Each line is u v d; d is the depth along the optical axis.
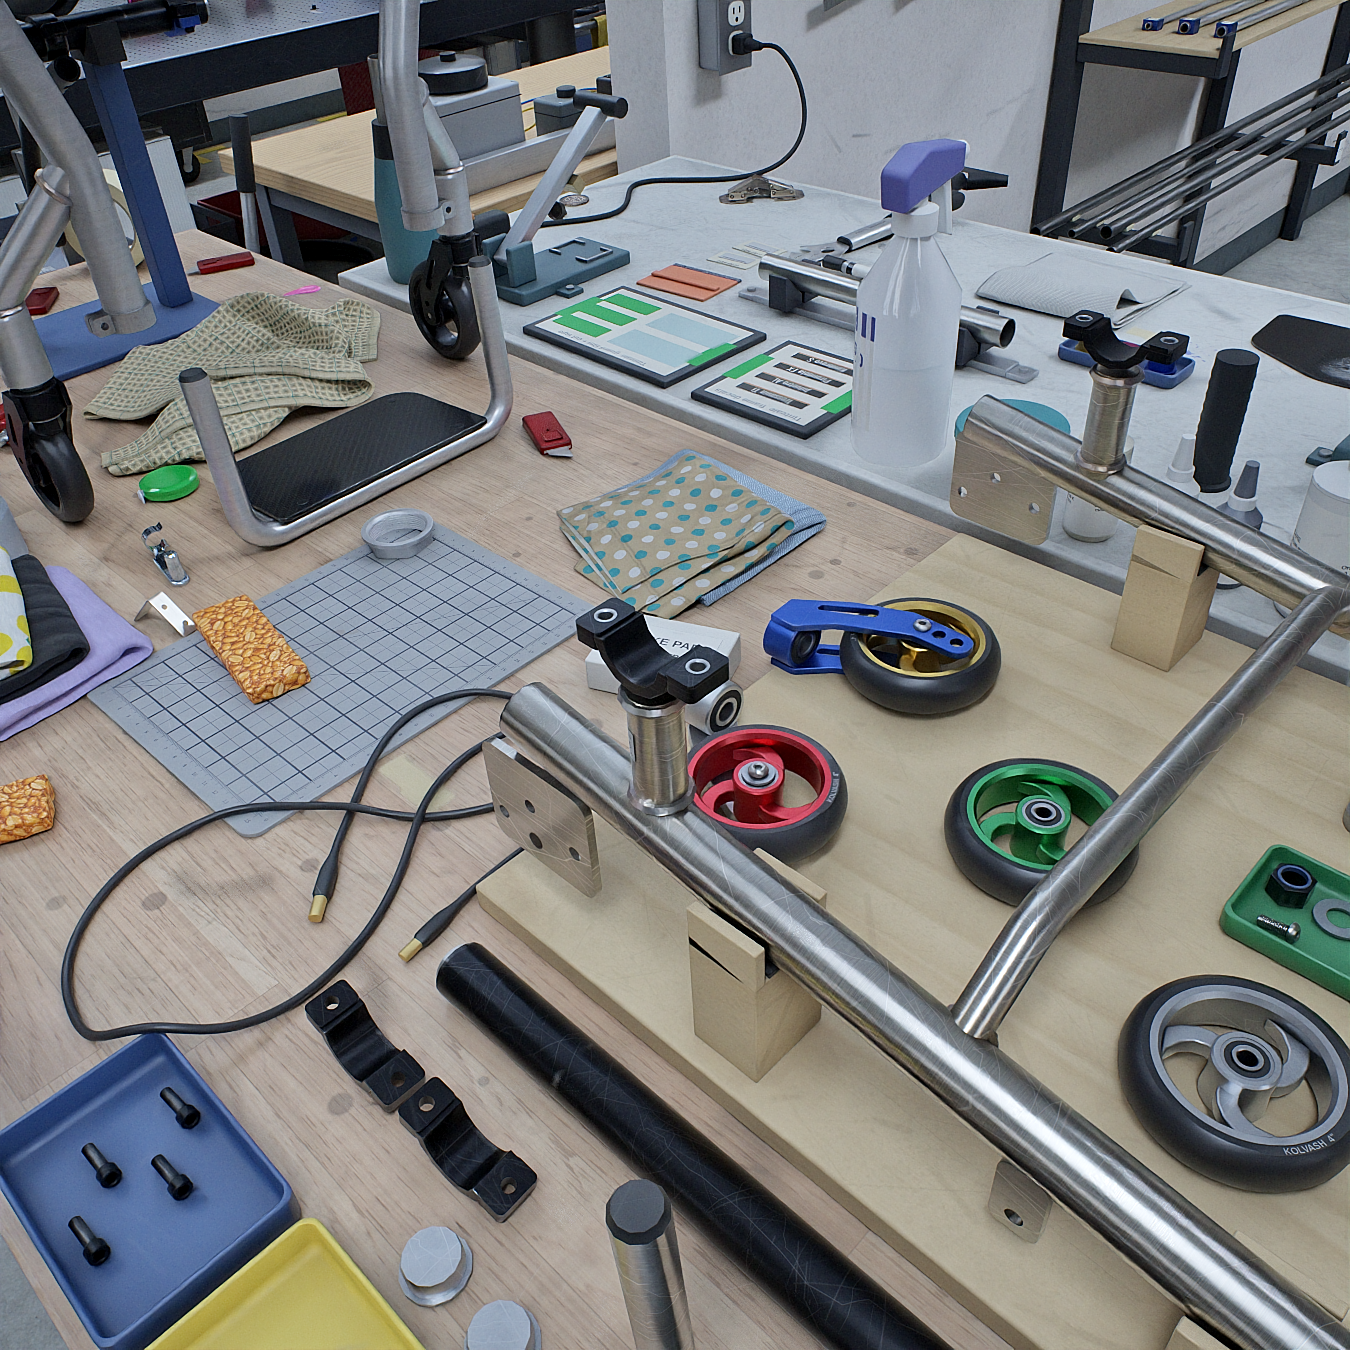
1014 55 2.368
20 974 0.649
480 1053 0.595
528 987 0.592
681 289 1.359
